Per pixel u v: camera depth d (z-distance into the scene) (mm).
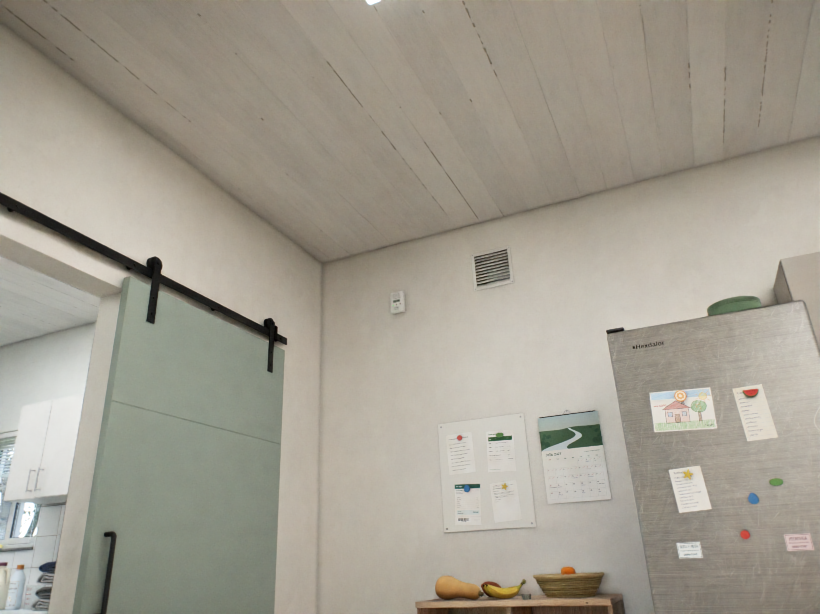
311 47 2426
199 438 2697
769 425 2149
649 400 2342
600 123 2914
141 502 2353
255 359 3169
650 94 2744
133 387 2424
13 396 5034
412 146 3022
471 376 3406
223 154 3022
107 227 2530
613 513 2876
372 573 3265
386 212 3568
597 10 2315
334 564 3372
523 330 3369
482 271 3764
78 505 2263
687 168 3278
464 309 3565
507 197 3474
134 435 2383
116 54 2422
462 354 3474
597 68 2588
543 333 3315
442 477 3274
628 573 2768
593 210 3434
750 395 2194
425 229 3766
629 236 3296
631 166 3241
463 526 3140
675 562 2129
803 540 2000
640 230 3282
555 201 3527
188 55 2439
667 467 2239
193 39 2370
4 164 2168
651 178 3354
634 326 3125
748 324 2286
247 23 2309
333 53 2460
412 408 3491
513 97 2729
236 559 2761
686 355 2341
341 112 2778
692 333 2358
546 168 3230
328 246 3919
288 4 2239
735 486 2131
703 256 3098
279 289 3596
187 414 2660
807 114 2911
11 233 2141
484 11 2300
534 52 2494
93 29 2309
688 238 3160
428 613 2805
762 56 2560
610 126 2938
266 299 3457
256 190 3318
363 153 3055
